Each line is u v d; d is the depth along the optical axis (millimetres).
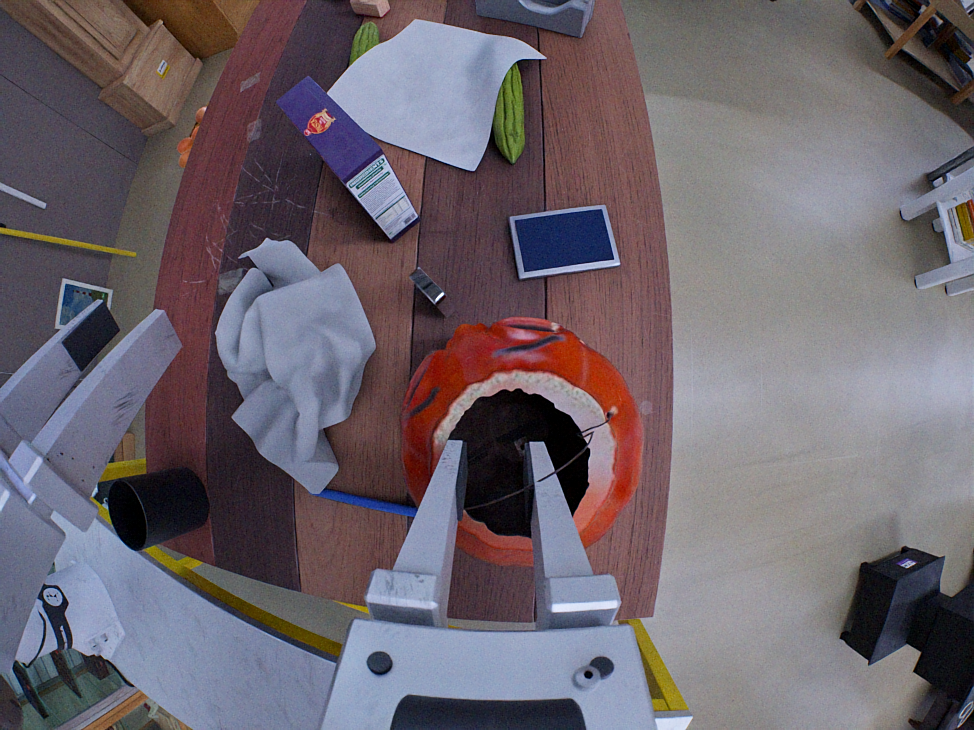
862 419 1088
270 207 397
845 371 1116
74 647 274
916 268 1121
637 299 357
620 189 371
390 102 395
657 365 350
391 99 395
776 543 1072
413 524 121
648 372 350
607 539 335
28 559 53
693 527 1109
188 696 348
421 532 117
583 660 71
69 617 278
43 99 717
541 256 356
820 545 1049
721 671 1021
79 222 1149
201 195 410
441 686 66
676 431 1150
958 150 1145
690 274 1199
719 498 1113
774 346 1152
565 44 397
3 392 79
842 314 1139
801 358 1138
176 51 1280
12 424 81
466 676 68
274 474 363
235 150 413
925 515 989
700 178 1233
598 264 353
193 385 381
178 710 345
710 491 1118
